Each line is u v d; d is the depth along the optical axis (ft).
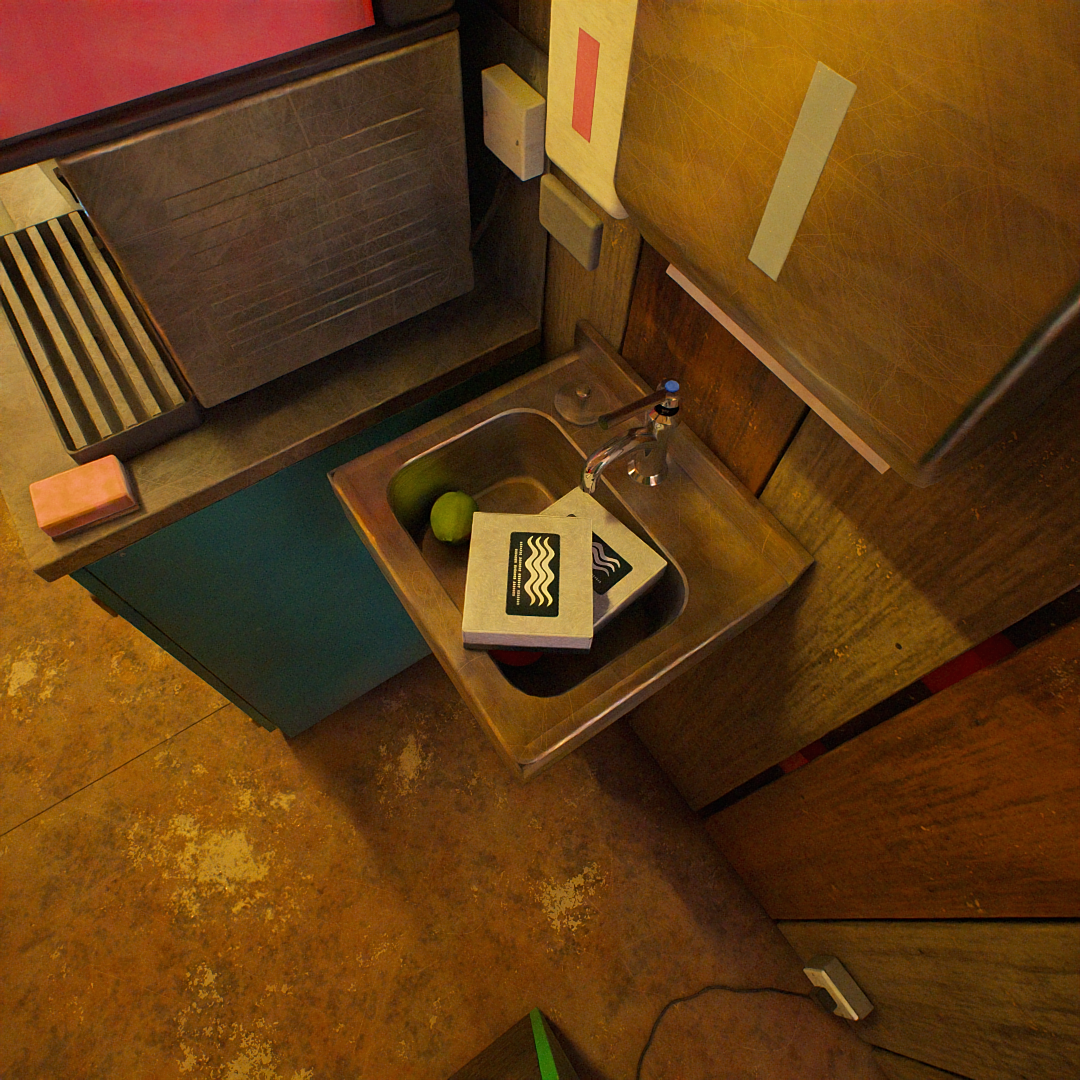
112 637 5.499
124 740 5.133
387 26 2.122
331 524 3.394
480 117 2.717
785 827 3.704
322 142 2.220
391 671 5.313
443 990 4.461
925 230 1.036
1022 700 1.901
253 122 2.058
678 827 4.955
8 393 2.907
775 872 4.165
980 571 1.806
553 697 2.261
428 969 4.513
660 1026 4.403
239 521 2.985
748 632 2.998
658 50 1.290
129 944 4.533
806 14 1.026
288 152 2.182
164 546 2.834
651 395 2.239
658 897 4.744
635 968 4.546
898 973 3.424
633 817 4.979
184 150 2.008
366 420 2.965
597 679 2.292
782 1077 4.298
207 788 4.993
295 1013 4.383
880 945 3.439
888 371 1.213
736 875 4.820
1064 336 0.989
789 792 3.446
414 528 2.932
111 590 2.869
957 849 2.495
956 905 2.681
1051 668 1.769
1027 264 0.942
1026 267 0.945
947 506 1.792
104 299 3.150
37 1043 4.277
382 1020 4.379
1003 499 1.647
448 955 4.552
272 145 2.138
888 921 3.324
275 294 2.539
